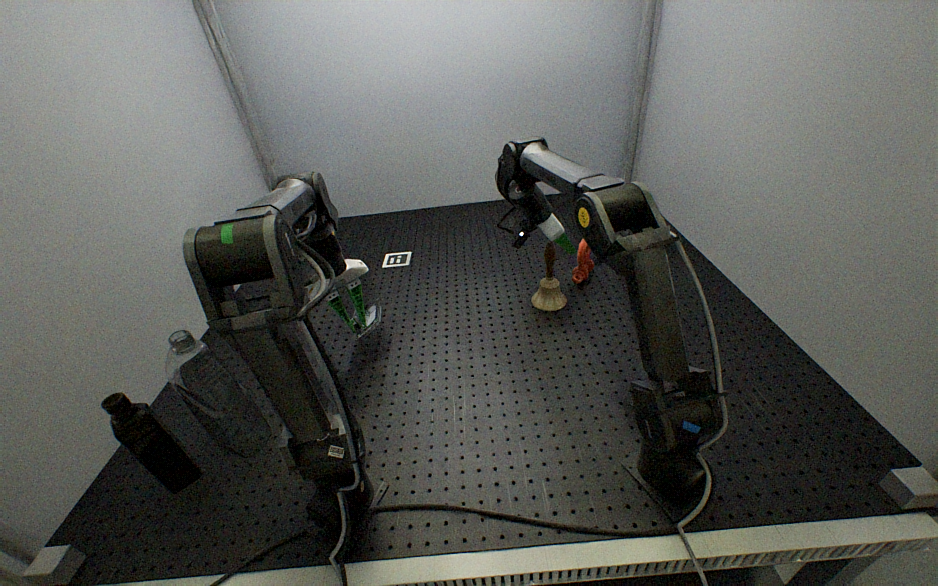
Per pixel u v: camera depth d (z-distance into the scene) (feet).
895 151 1.829
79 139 2.344
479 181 4.701
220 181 3.652
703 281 3.138
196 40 3.518
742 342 2.577
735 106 2.850
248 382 2.727
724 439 2.049
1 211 1.914
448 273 3.604
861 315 2.073
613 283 3.234
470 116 4.282
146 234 2.756
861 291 2.060
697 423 1.617
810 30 2.196
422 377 2.606
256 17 3.706
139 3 2.910
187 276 3.107
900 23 1.755
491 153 4.518
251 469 2.180
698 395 1.677
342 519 1.694
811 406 2.153
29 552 1.772
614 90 4.192
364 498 1.874
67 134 2.275
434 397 2.461
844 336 2.183
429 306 3.228
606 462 2.012
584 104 4.259
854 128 2.008
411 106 4.200
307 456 1.647
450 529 1.826
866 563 2.112
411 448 2.187
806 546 1.644
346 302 3.391
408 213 4.783
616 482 1.925
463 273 3.579
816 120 2.216
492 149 4.492
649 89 4.084
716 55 2.998
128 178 2.657
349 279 2.420
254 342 1.244
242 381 2.741
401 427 2.305
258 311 1.338
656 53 3.874
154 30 3.030
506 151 2.434
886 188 1.885
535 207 2.611
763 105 2.589
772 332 2.622
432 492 1.975
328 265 1.466
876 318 1.997
